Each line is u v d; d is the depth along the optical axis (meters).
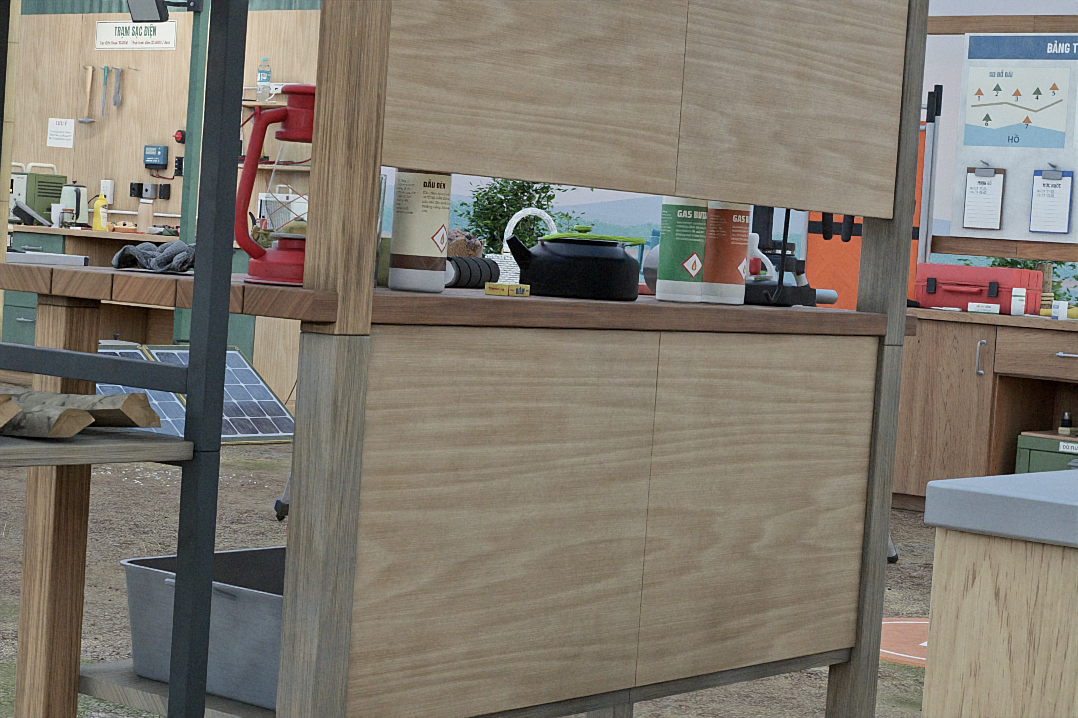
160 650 3.113
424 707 2.957
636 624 3.314
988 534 1.222
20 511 6.914
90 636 4.935
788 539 3.621
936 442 8.616
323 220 2.765
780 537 3.601
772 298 3.657
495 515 3.038
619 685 3.293
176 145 12.058
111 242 11.942
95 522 6.784
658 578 3.347
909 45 3.764
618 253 3.341
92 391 3.112
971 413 8.525
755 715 4.577
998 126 9.048
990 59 9.072
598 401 3.196
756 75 3.423
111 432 2.651
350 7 2.739
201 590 2.612
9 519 6.717
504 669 3.081
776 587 3.605
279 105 11.319
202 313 2.593
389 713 2.904
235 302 2.799
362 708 2.863
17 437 2.510
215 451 2.614
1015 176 9.001
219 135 2.577
